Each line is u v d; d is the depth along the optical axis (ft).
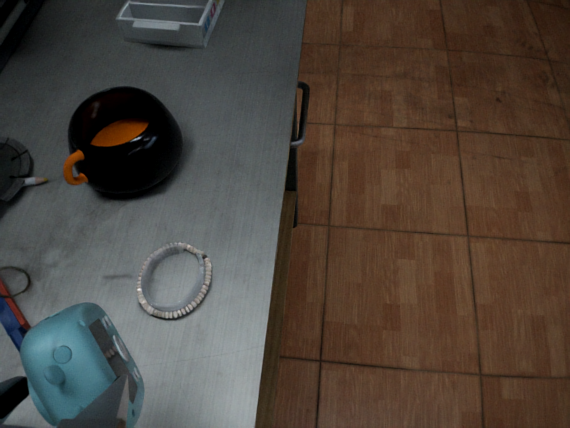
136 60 2.084
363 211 4.924
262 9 2.222
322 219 4.897
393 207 4.933
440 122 5.477
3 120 1.945
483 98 5.638
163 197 1.715
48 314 1.509
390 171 5.163
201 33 2.033
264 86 1.971
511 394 3.953
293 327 4.340
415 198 4.976
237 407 1.345
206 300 1.510
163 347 1.441
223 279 1.543
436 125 5.457
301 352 4.224
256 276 1.543
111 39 2.164
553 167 5.102
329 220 4.888
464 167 5.147
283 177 1.736
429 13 6.464
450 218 4.839
